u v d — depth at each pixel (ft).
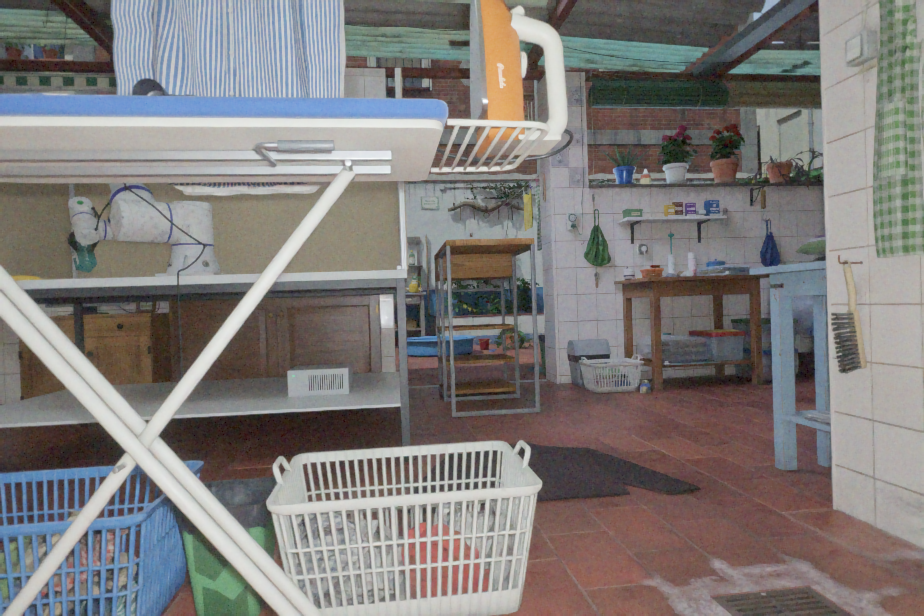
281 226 11.838
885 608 3.867
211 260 7.861
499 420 10.490
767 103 15.678
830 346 5.638
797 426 9.211
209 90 4.165
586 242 14.929
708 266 14.955
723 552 4.796
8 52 29.004
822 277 6.220
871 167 5.102
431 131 2.465
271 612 4.091
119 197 7.402
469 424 10.235
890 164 4.666
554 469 7.199
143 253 11.552
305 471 7.626
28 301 2.755
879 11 4.964
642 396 12.519
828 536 5.038
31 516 6.255
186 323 12.327
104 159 2.579
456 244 10.884
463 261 12.795
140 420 2.829
